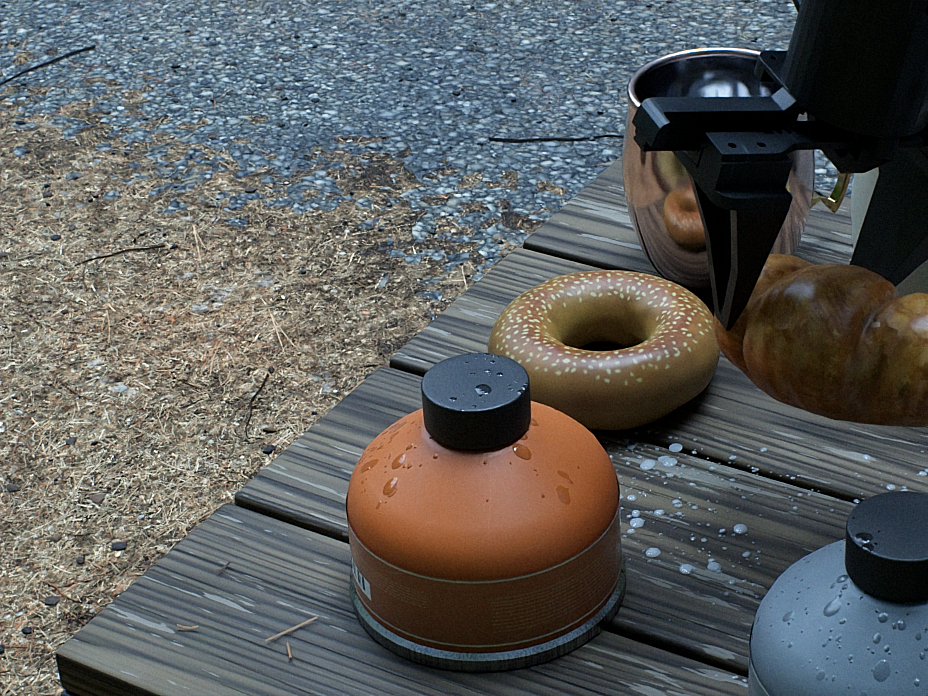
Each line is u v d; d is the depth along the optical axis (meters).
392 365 1.107
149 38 2.935
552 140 2.638
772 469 1.014
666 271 1.129
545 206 2.512
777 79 0.869
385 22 2.931
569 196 2.527
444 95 2.749
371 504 0.911
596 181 1.239
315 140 2.672
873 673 0.801
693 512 0.991
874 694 0.798
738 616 0.931
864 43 0.832
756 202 0.845
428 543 0.892
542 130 2.660
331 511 1.007
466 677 0.910
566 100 2.720
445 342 1.115
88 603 1.981
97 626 0.949
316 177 2.597
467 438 0.898
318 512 1.007
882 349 0.868
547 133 2.653
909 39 0.830
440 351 1.108
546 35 2.871
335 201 2.548
